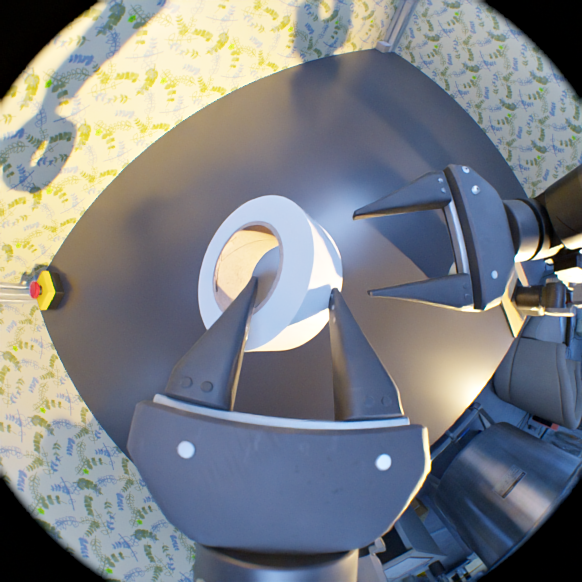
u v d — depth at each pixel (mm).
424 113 395
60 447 187
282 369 354
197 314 352
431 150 388
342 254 367
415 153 385
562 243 80
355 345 99
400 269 370
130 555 107
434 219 379
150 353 344
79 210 330
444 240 378
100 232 347
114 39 96
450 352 369
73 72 93
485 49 171
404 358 364
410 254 373
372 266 368
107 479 231
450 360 369
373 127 383
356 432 62
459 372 369
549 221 88
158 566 122
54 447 173
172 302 350
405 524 556
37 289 262
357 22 278
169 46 176
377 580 95
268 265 360
